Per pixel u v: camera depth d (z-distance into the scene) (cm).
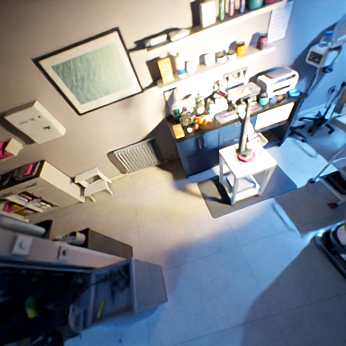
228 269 172.2
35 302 113.8
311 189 200.3
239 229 192.7
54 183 222.9
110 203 259.6
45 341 170.4
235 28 157.3
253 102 185.3
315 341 130.7
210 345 142.9
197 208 220.4
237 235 189.4
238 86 206.4
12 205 244.1
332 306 139.6
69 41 135.8
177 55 151.6
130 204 249.6
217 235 194.4
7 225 83.7
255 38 168.4
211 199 222.6
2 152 180.4
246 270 168.1
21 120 162.3
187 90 194.0
